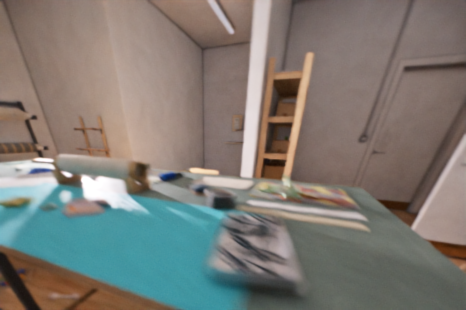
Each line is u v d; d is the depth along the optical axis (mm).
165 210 710
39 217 634
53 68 2874
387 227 605
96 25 2372
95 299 1208
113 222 606
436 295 343
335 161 3410
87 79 2744
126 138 2939
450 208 1928
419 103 2794
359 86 2882
